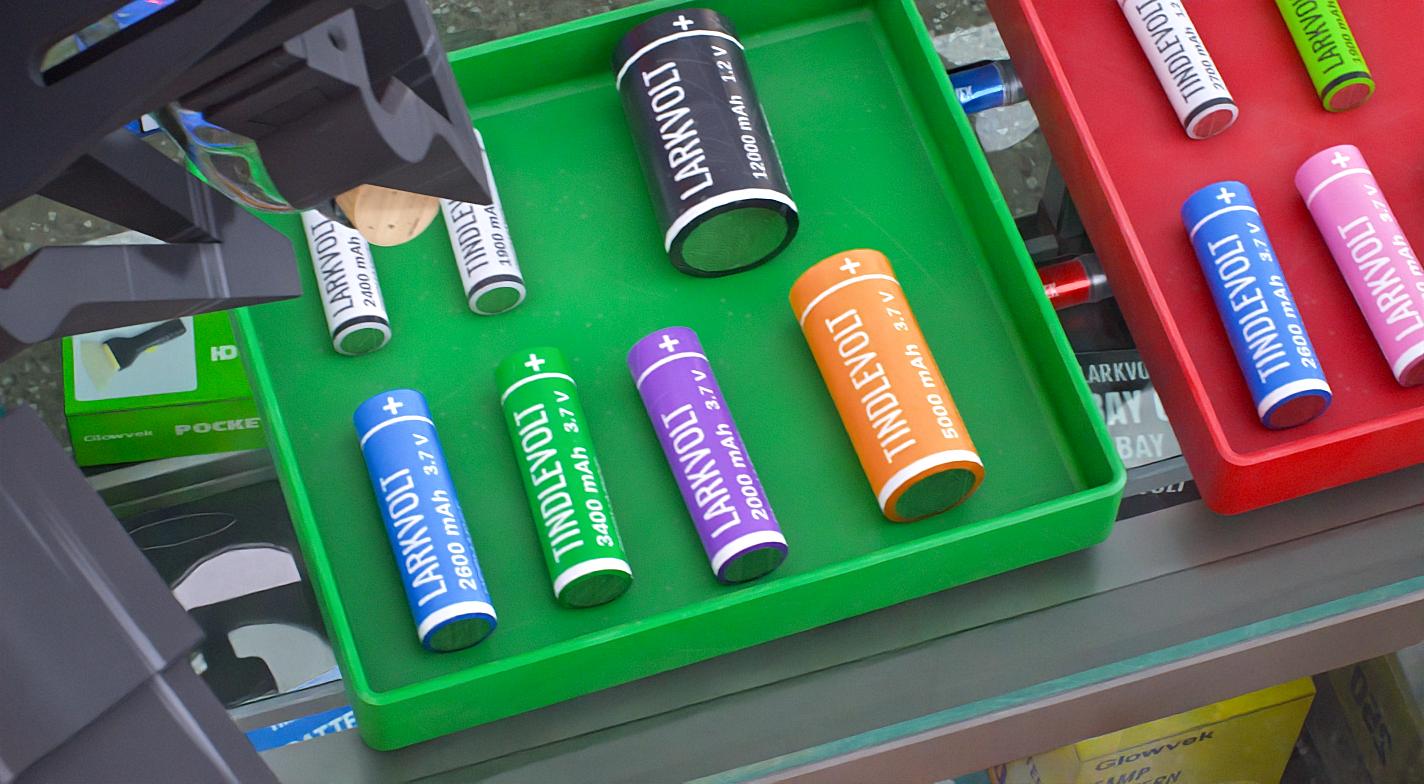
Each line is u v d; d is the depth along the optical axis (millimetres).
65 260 547
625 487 863
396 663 837
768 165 878
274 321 884
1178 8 928
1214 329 893
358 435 857
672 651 832
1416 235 910
